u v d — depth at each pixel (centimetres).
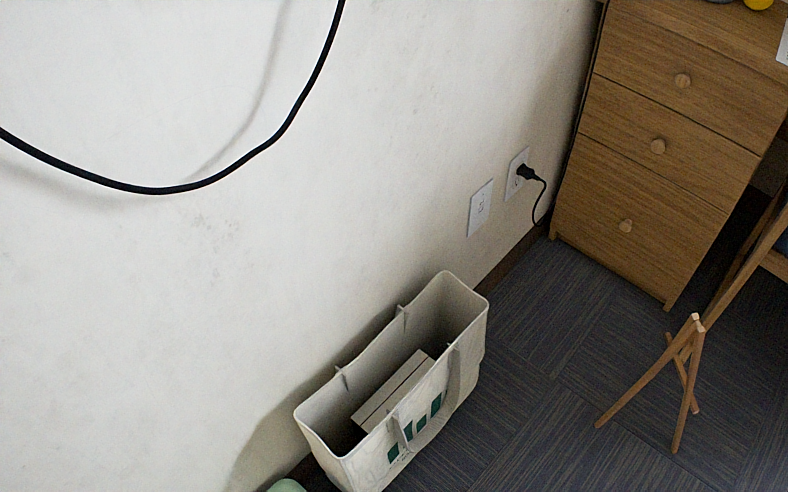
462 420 116.4
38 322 39.3
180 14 36.1
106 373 48.8
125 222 42.2
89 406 48.8
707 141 94.0
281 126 46.1
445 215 92.5
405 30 57.7
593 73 103.9
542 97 98.7
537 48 85.9
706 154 95.9
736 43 77.6
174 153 42.8
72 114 33.5
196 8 36.9
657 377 121.0
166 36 36.3
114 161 38.4
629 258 128.4
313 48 48.8
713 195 100.1
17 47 27.7
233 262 56.2
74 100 33.0
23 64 28.6
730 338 126.6
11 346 38.0
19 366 39.5
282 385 79.1
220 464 76.7
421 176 78.6
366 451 79.1
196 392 62.7
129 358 50.5
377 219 75.4
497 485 106.6
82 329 43.7
